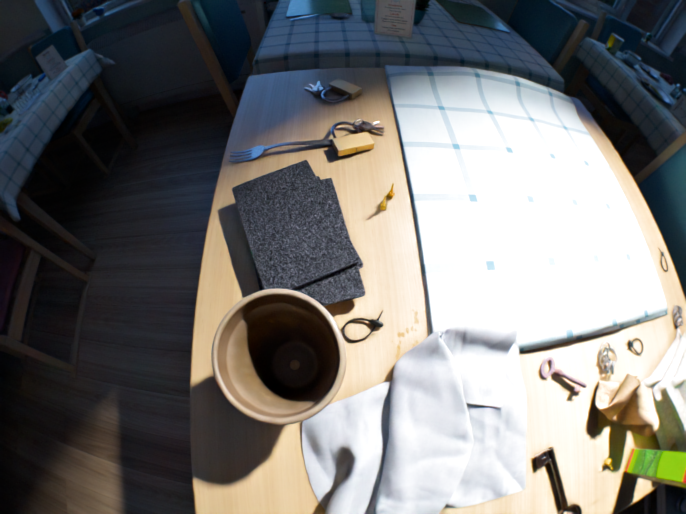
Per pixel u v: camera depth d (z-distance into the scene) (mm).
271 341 301
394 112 495
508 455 248
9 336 599
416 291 348
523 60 643
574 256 355
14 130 624
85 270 1160
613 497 193
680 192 399
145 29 1191
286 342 315
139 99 1532
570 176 426
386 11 606
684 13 782
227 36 769
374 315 336
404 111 491
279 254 343
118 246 1220
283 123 485
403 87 523
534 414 270
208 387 296
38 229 1292
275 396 256
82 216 1317
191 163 1443
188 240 1228
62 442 760
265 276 332
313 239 352
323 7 768
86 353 971
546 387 284
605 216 392
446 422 256
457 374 274
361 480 230
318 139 464
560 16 663
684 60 1024
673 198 422
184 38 1231
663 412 209
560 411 267
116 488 710
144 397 912
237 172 435
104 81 1320
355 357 314
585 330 302
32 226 1306
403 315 335
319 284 335
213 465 253
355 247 375
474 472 239
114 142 1598
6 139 604
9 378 851
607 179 434
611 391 254
